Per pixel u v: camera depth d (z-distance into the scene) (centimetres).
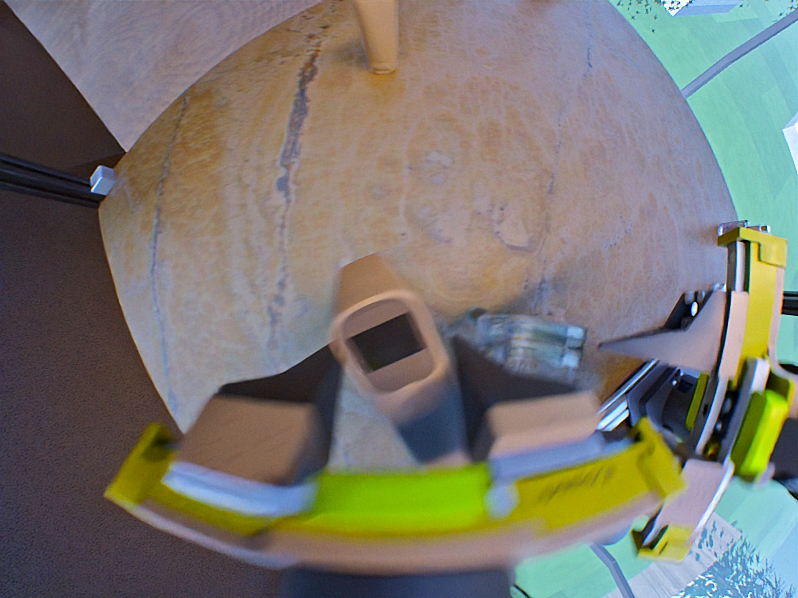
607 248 29.2
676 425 22.7
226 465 5.1
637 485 5.0
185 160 28.3
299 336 30.2
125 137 43.5
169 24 31.0
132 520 47.6
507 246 29.3
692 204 28.3
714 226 28.5
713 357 6.6
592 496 5.2
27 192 14.2
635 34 25.3
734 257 6.9
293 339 30.2
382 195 28.9
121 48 28.3
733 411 6.1
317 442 7.7
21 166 12.3
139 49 31.1
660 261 29.3
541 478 6.1
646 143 27.7
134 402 67.1
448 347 30.2
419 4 26.1
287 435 6.3
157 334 30.3
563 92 27.4
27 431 32.2
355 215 29.1
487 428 7.4
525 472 6.2
